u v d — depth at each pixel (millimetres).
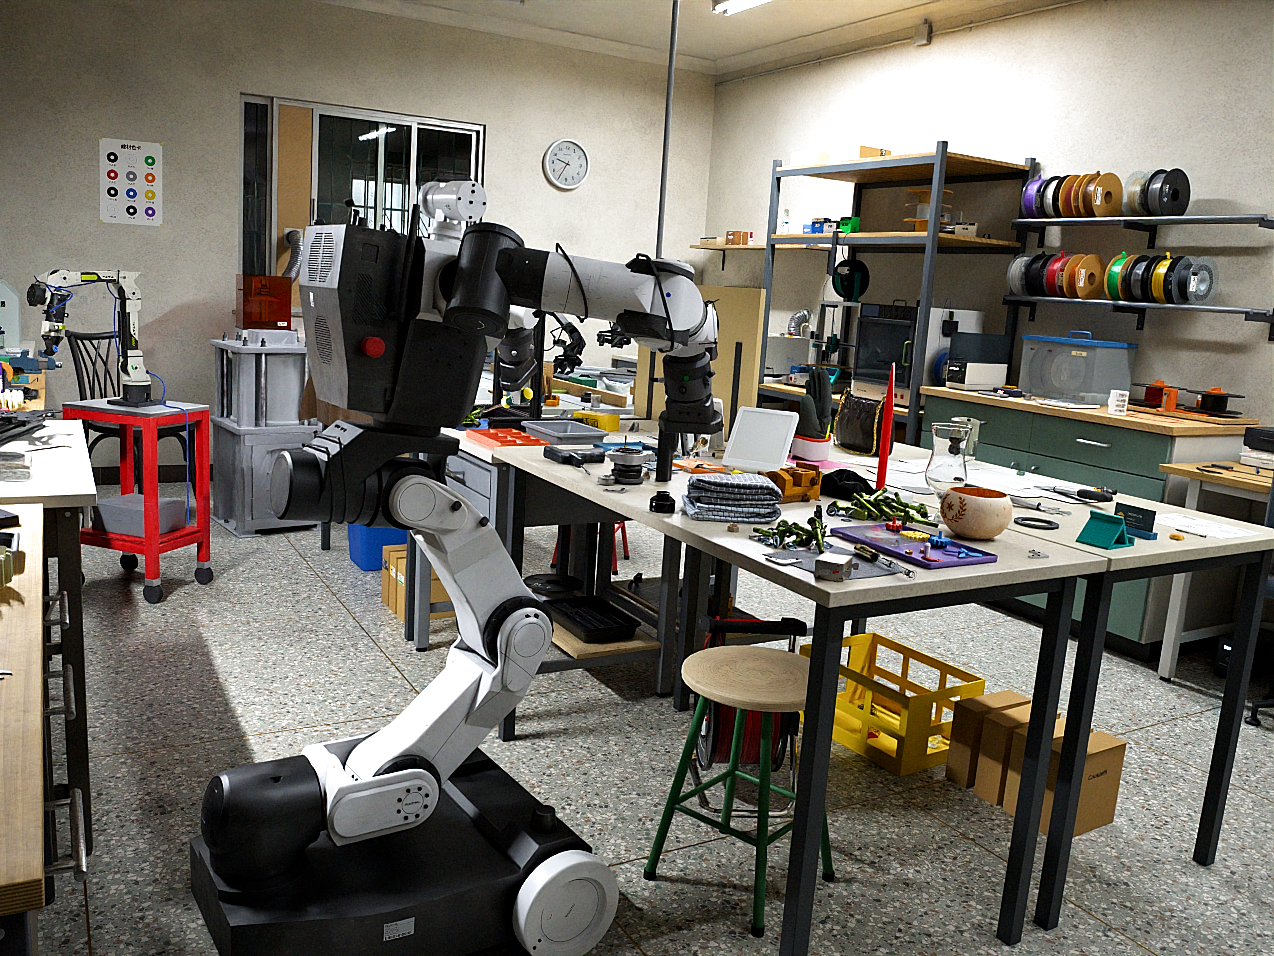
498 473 2674
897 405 4790
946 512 1899
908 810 2471
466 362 1694
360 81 5667
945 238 4450
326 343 1660
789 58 6098
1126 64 4193
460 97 5958
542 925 1791
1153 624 3611
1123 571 1914
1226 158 3845
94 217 5149
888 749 2789
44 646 1839
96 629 3307
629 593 3520
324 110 5632
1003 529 1883
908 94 5272
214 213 5425
